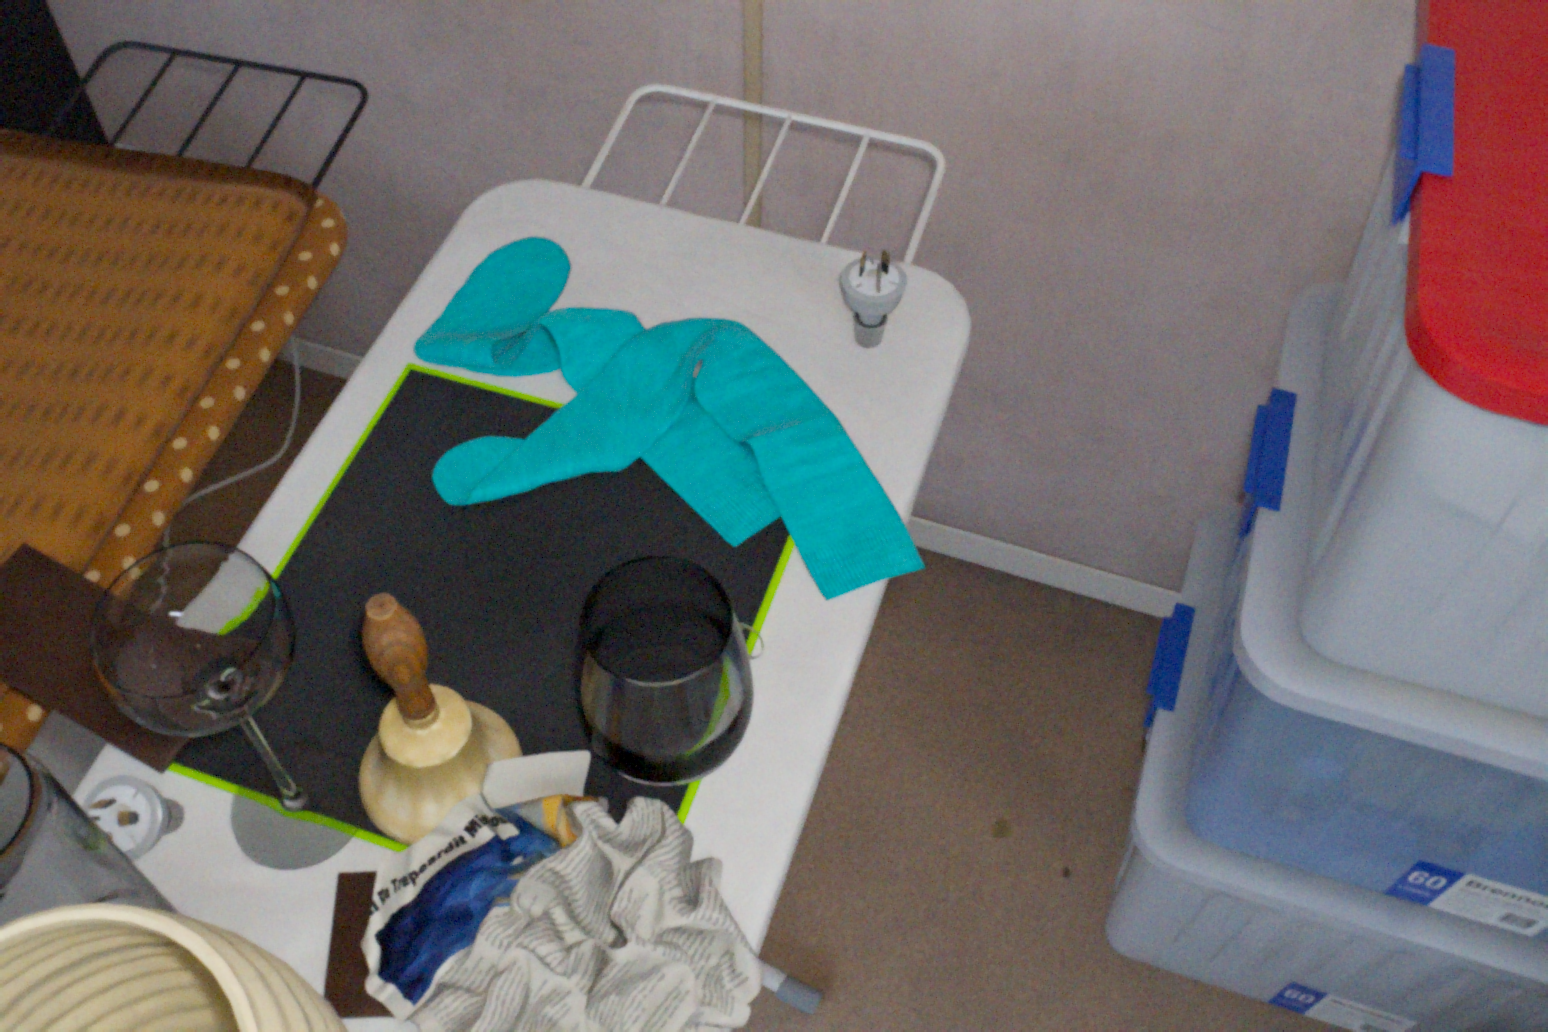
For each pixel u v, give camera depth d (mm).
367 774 699
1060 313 1433
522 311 903
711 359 850
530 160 1527
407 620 592
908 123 1314
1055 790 1626
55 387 861
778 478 816
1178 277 1344
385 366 878
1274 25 1110
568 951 641
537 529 801
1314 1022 1467
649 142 1446
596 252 938
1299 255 1274
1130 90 1204
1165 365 1438
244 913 671
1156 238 1317
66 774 1480
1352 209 1217
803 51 1292
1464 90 823
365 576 782
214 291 908
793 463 821
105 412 843
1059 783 1631
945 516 1765
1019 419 1579
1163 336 1409
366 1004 639
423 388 863
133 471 835
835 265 932
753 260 934
